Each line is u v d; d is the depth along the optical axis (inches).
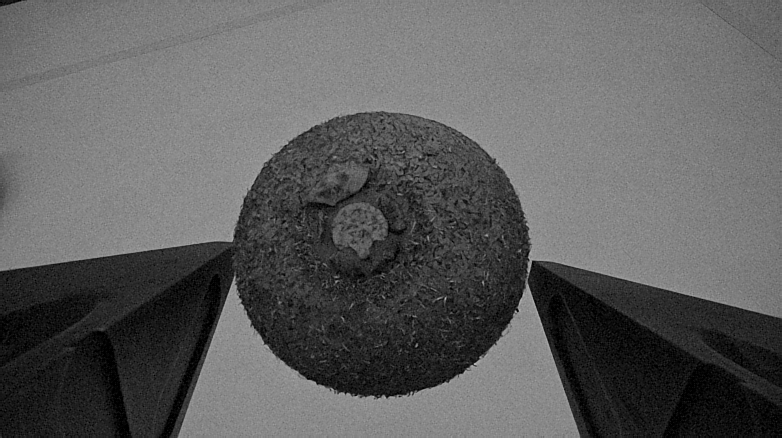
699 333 2.36
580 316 3.06
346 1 17.76
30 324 2.04
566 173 12.13
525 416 9.03
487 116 13.59
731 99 12.90
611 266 10.56
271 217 2.82
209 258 3.22
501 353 9.75
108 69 17.00
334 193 2.69
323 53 16.12
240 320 10.84
